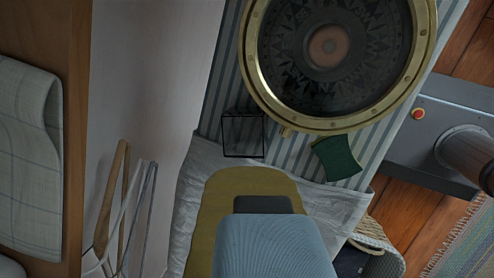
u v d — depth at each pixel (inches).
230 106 20.33
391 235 58.31
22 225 9.85
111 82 20.03
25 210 9.62
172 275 27.40
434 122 40.10
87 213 22.65
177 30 27.79
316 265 3.02
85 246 24.07
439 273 58.89
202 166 22.50
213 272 3.05
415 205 54.90
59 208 9.53
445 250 56.93
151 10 22.02
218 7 37.83
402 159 42.93
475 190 46.38
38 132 7.98
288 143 20.40
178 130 38.48
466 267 57.10
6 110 7.68
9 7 7.47
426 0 11.46
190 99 39.15
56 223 9.75
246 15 12.99
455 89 41.76
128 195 19.43
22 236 10.05
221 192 9.18
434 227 55.67
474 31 43.00
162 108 30.57
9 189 9.46
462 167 35.48
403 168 47.60
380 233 34.93
